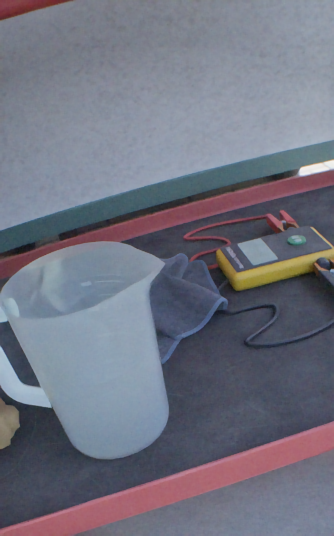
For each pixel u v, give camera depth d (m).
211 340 0.576
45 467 0.488
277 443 0.425
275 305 0.593
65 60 0.790
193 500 0.639
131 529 0.626
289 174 1.220
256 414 0.485
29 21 0.740
